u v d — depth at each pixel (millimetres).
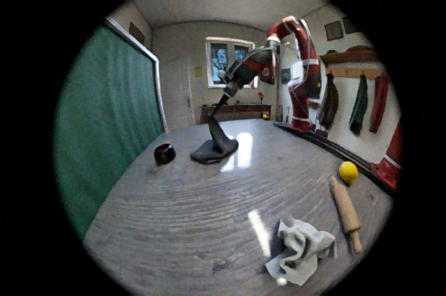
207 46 1227
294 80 402
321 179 209
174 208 181
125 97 295
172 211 172
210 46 1241
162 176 284
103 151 169
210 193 230
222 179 276
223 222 158
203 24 859
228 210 184
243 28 1043
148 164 348
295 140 497
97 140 140
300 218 132
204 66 1366
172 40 899
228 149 385
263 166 316
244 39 1203
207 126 886
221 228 145
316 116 1095
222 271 66
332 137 923
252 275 56
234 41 1262
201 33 976
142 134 483
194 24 814
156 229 121
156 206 176
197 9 479
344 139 712
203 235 130
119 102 254
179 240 113
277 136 566
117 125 256
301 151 379
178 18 575
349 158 213
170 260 70
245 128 751
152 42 763
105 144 183
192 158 389
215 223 155
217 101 1756
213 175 293
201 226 148
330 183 182
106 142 189
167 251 85
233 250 103
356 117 424
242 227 145
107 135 197
